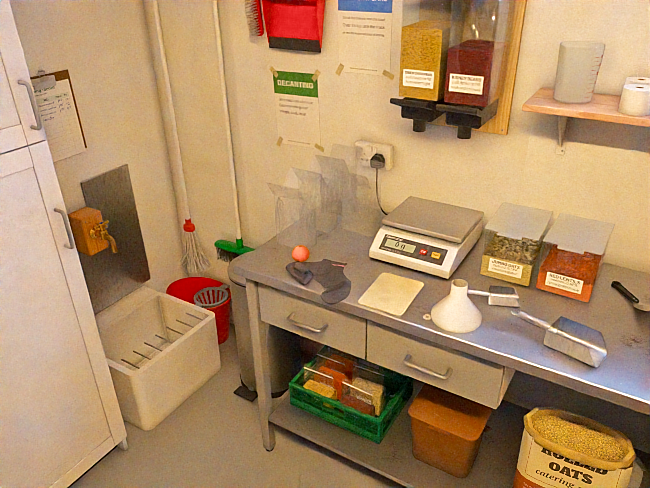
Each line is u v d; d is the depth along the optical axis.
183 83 2.494
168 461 2.250
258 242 2.680
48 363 1.859
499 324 1.540
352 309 1.645
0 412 1.749
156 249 2.843
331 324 1.779
